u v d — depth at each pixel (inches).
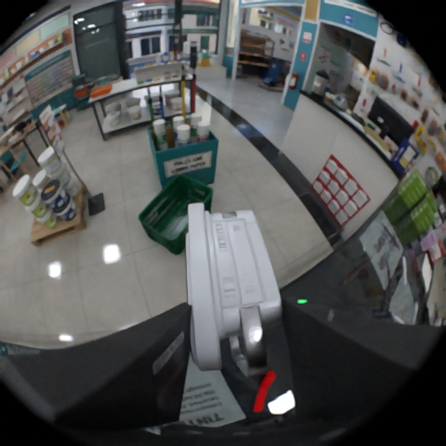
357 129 37.54
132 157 80.48
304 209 67.18
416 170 16.09
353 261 13.37
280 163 82.85
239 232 4.72
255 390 7.46
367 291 11.33
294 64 93.73
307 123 59.42
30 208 36.57
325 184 62.42
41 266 45.74
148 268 51.48
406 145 21.39
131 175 73.30
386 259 13.15
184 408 6.41
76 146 89.29
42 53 54.44
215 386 7.81
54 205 42.76
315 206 68.52
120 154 82.06
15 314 29.56
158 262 52.83
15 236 50.17
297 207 67.54
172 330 2.08
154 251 54.79
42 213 42.39
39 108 108.39
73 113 130.32
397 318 7.80
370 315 9.74
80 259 50.39
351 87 99.70
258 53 176.26
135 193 67.63
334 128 47.75
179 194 64.91
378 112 32.01
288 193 71.54
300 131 65.26
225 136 93.23
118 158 80.19
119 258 52.40
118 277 48.81
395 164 28.16
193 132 59.73
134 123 90.55
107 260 51.54
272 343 9.78
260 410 5.57
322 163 60.58
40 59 60.93
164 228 58.96
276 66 185.83
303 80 96.57
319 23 42.84
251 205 66.77
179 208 63.75
